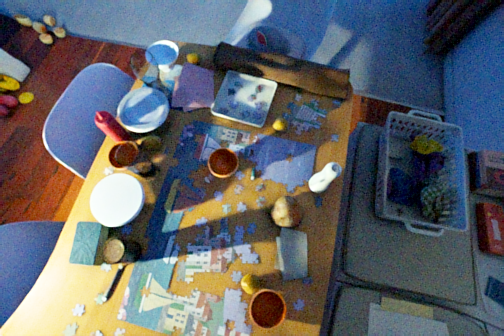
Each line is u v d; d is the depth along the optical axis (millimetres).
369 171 1245
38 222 896
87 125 1052
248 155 942
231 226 858
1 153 1725
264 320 747
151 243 835
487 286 1119
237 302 781
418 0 2280
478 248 1174
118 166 896
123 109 884
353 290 1074
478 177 1231
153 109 887
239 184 907
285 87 1046
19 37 2061
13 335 752
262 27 1468
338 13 2197
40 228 918
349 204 1227
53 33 2090
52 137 922
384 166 1102
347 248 1132
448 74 1928
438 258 1112
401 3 2263
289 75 998
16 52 2012
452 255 1116
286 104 1019
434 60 2048
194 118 993
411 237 1145
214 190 898
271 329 759
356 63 2017
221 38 2082
